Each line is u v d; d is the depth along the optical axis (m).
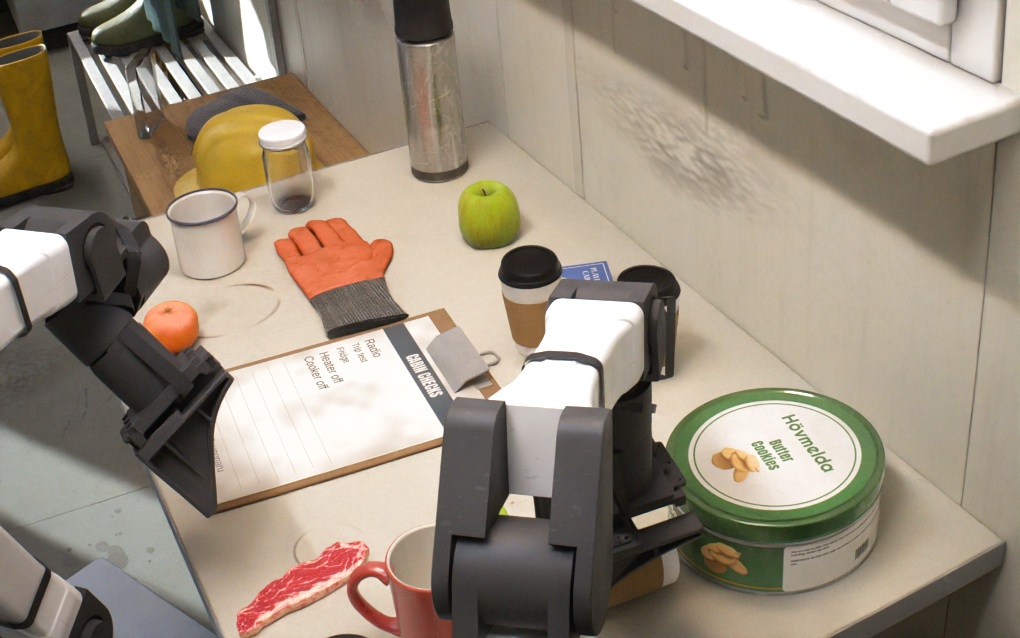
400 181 1.831
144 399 1.080
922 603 1.102
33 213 1.043
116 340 1.072
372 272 1.601
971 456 1.154
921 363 1.191
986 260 1.079
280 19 2.951
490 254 1.644
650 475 1.043
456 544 0.739
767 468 1.137
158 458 1.081
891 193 1.173
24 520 2.331
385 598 1.133
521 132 1.887
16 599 0.954
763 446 1.164
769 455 1.153
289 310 1.559
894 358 1.227
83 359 1.074
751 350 1.428
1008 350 1.078
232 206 1.661
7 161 3.441
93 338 1.065
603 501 0.739
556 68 1.732
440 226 1.714
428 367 1.433
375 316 1.508
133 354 1.076
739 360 1.414
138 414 1.083
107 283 1.050
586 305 0.928
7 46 3.533
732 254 1.450
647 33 1.496
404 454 1.305
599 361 0.836
